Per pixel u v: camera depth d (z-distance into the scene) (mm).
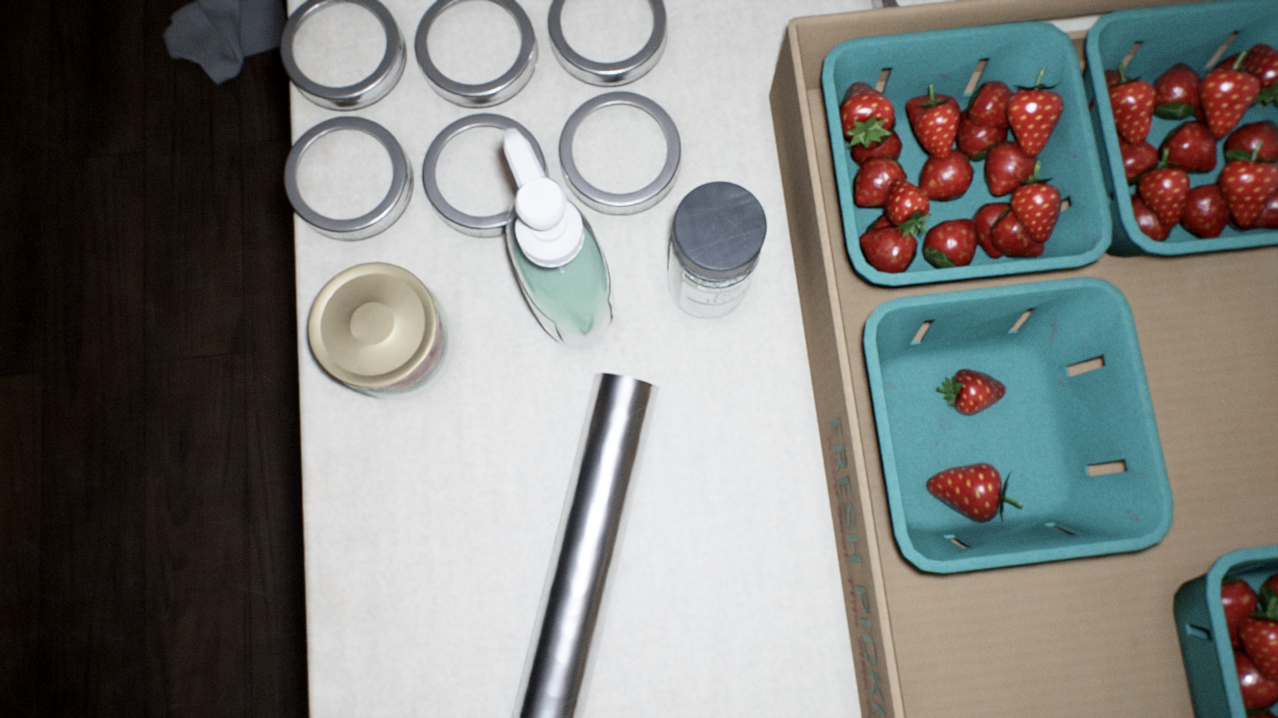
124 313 1504
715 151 586
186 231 1529
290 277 1515
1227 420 551
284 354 1492
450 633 533
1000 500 540
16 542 1438
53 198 1539
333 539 542
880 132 515
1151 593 533
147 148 1555
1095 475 515
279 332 1499
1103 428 506
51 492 1452
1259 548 464
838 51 512
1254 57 526
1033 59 533
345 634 533
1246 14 524
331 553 541
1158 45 541
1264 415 551
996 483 512
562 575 506
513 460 551
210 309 1505
